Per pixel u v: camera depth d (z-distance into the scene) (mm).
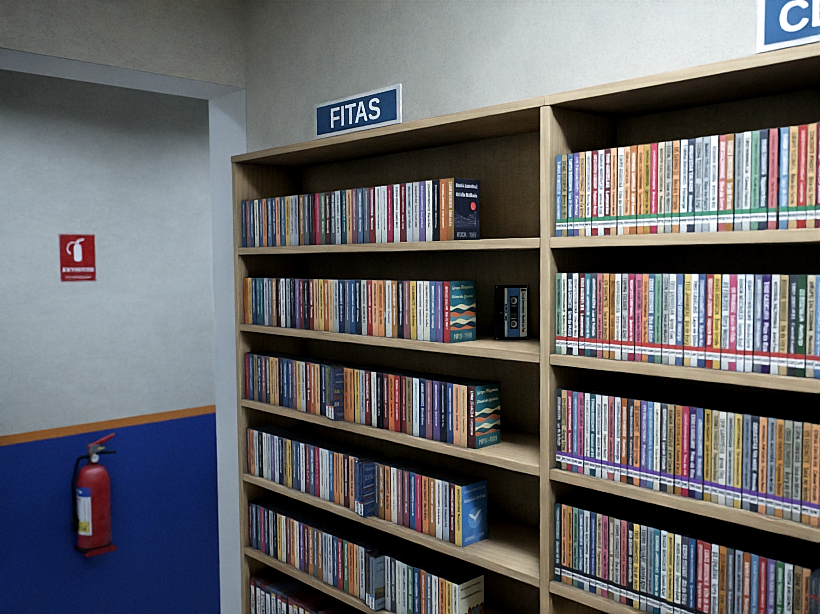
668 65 1257
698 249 1229
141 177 3508
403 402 1484
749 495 1012
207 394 3774
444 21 1604
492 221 1529
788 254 1132
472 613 1428
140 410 3544
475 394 1352
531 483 1490
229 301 2261
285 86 2015
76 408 3347
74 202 3310
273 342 1933
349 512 1593
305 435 1798
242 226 1855
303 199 1679
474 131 1432
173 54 2000
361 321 1559
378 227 1511
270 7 2046
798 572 973
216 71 2086
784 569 984
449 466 1645
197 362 3731
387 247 1473
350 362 1688
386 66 1736
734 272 1138
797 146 950
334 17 1859
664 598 1107
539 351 1252
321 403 1667
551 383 1221
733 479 1026
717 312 1030
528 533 1456
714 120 1201
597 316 1163
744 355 1007
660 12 1263
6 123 3117
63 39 1813
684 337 1067
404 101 1700
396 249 1455
